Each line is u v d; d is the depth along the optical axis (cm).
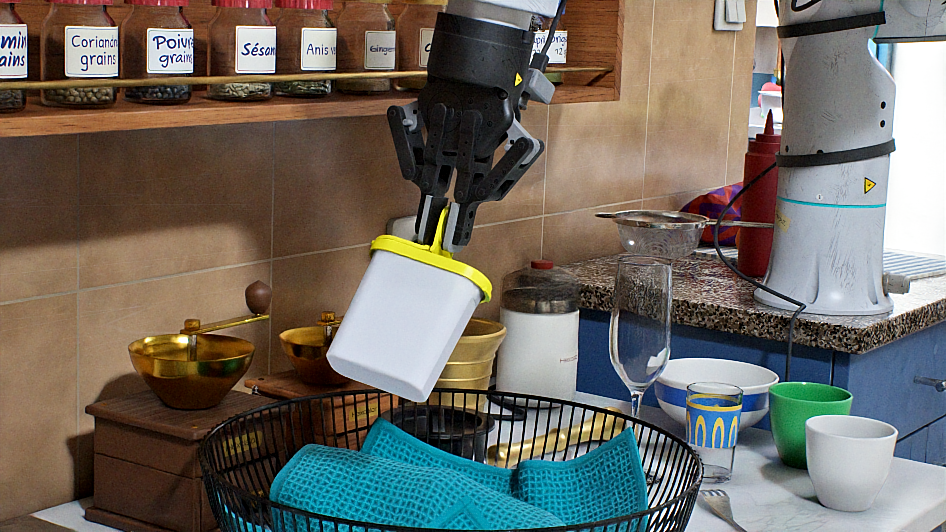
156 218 149.0
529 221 200.3
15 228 135.9
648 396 193.1
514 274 199.1
